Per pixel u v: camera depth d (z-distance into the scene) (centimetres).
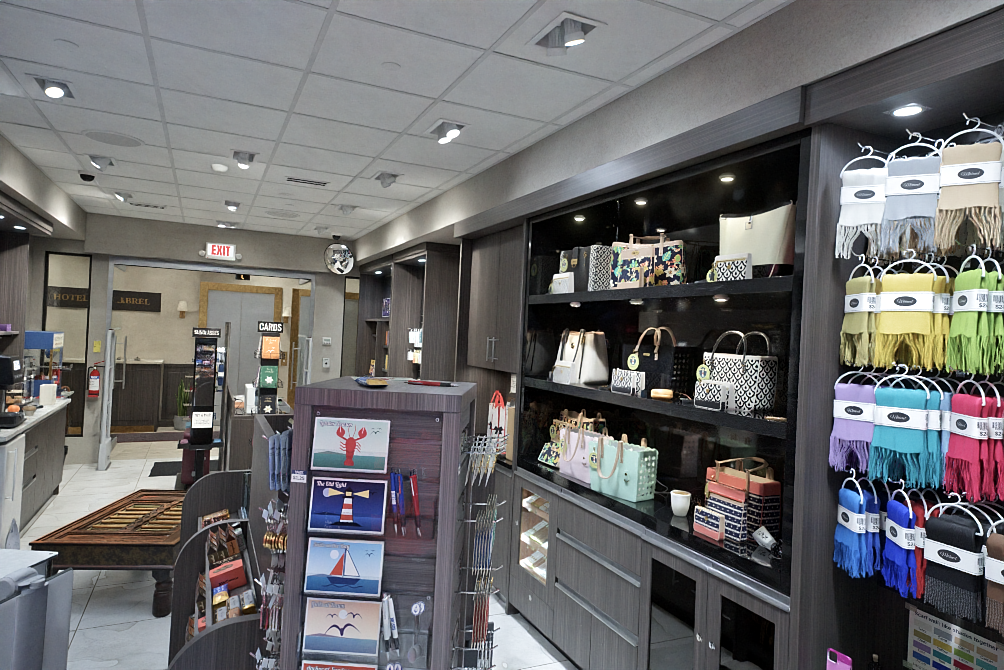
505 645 353.7
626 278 300.6
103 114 365.6
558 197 344.4
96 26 255.9
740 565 228.8
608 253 350.6
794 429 210.4
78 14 246.8
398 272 705.5
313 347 846.6
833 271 208.5
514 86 291.5
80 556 367.7
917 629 207.3
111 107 352.7
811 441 205.7
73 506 578.0
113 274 756.6
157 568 369.0
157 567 369.3
